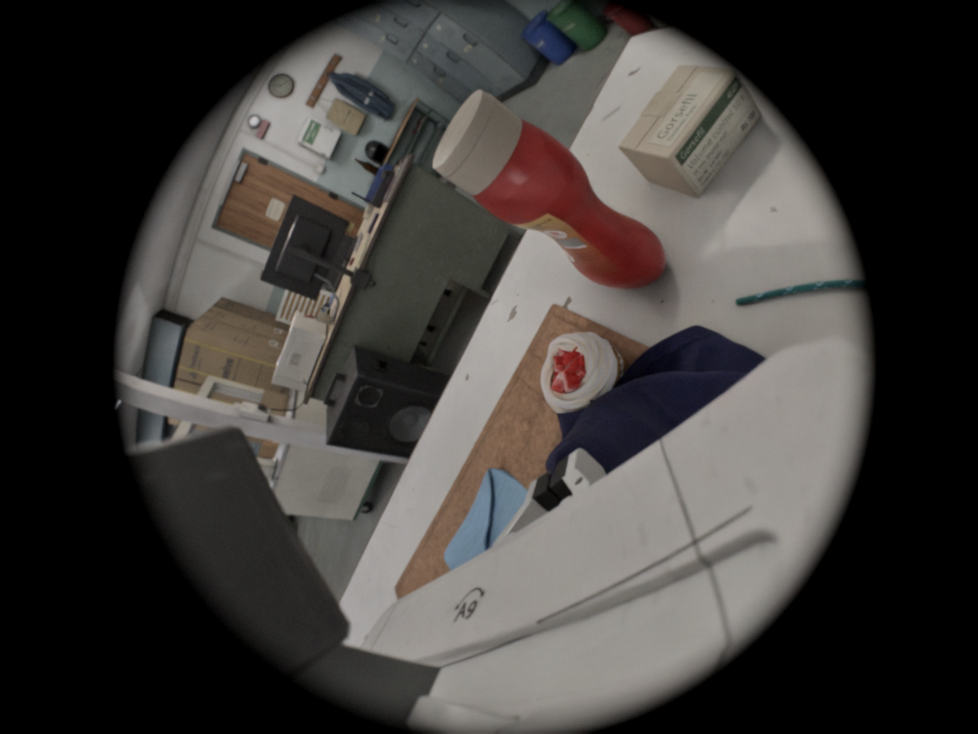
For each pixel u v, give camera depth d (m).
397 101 3.411
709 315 0.215
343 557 2.699
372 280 1.668
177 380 2.471
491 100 0.165
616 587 0.054
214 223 3.117
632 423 0.178
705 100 0.202
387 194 1.521
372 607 0.461
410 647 0.095
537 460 0.296
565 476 0.128
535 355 0.342
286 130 3.077
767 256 0.192
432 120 3.620
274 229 3.416
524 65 2.426
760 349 0.183
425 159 3.534
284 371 1.700
